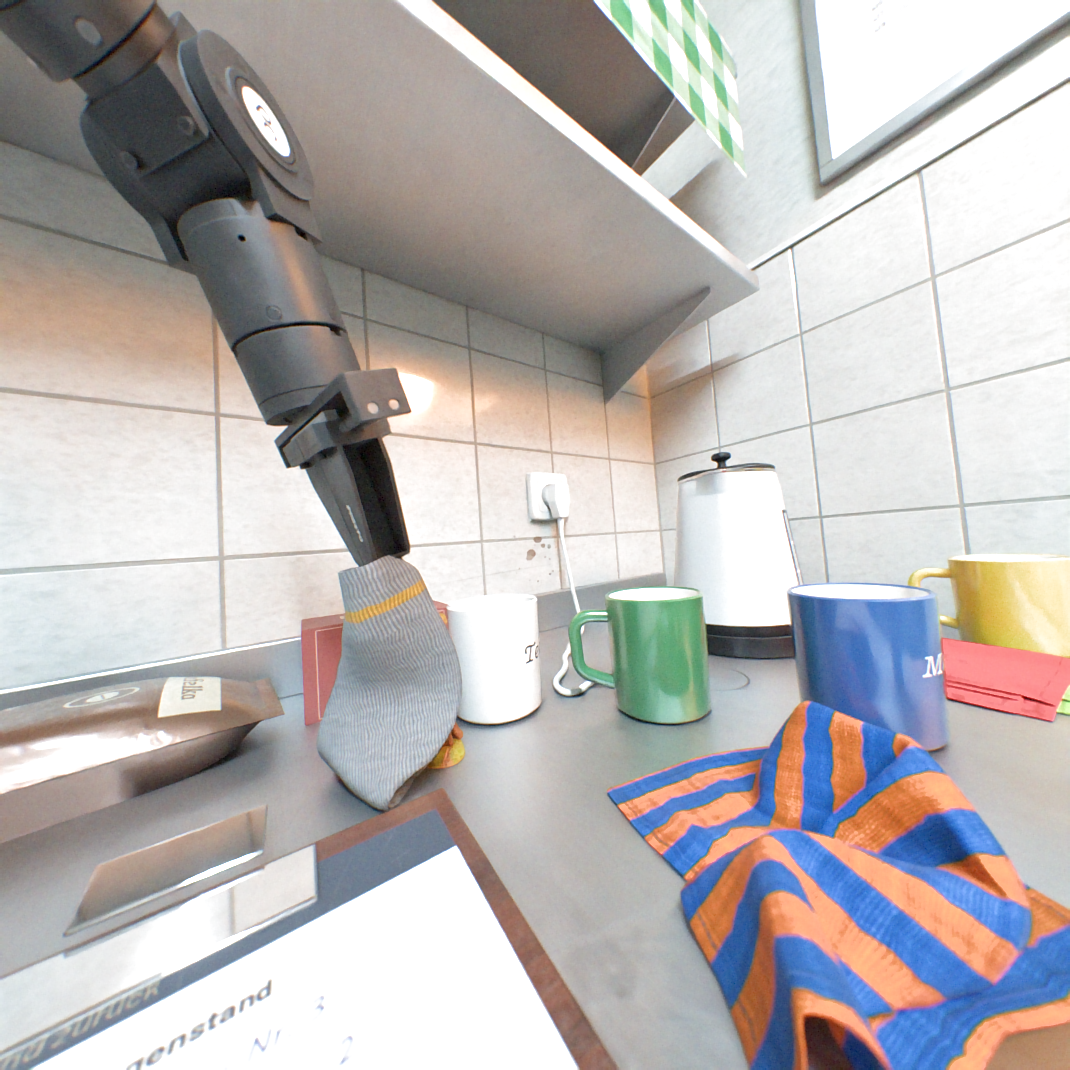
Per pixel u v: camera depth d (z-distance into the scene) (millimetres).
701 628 286
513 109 320
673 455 799
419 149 346
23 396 313
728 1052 102
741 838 162
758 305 656
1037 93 416
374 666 221
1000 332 444
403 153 349
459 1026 108
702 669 284
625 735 268
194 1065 103
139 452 352
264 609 398
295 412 198
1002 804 181
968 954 107
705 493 453
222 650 365
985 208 451
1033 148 422
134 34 140
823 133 563
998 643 366
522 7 510
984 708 269
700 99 504
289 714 347
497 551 576
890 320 521
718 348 715
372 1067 100
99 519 333
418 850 172
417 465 511
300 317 183
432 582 510
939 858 129
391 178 371
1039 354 423
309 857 169
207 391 385
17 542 305
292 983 122
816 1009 83
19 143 318
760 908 110
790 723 195
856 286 549
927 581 499
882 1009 102
